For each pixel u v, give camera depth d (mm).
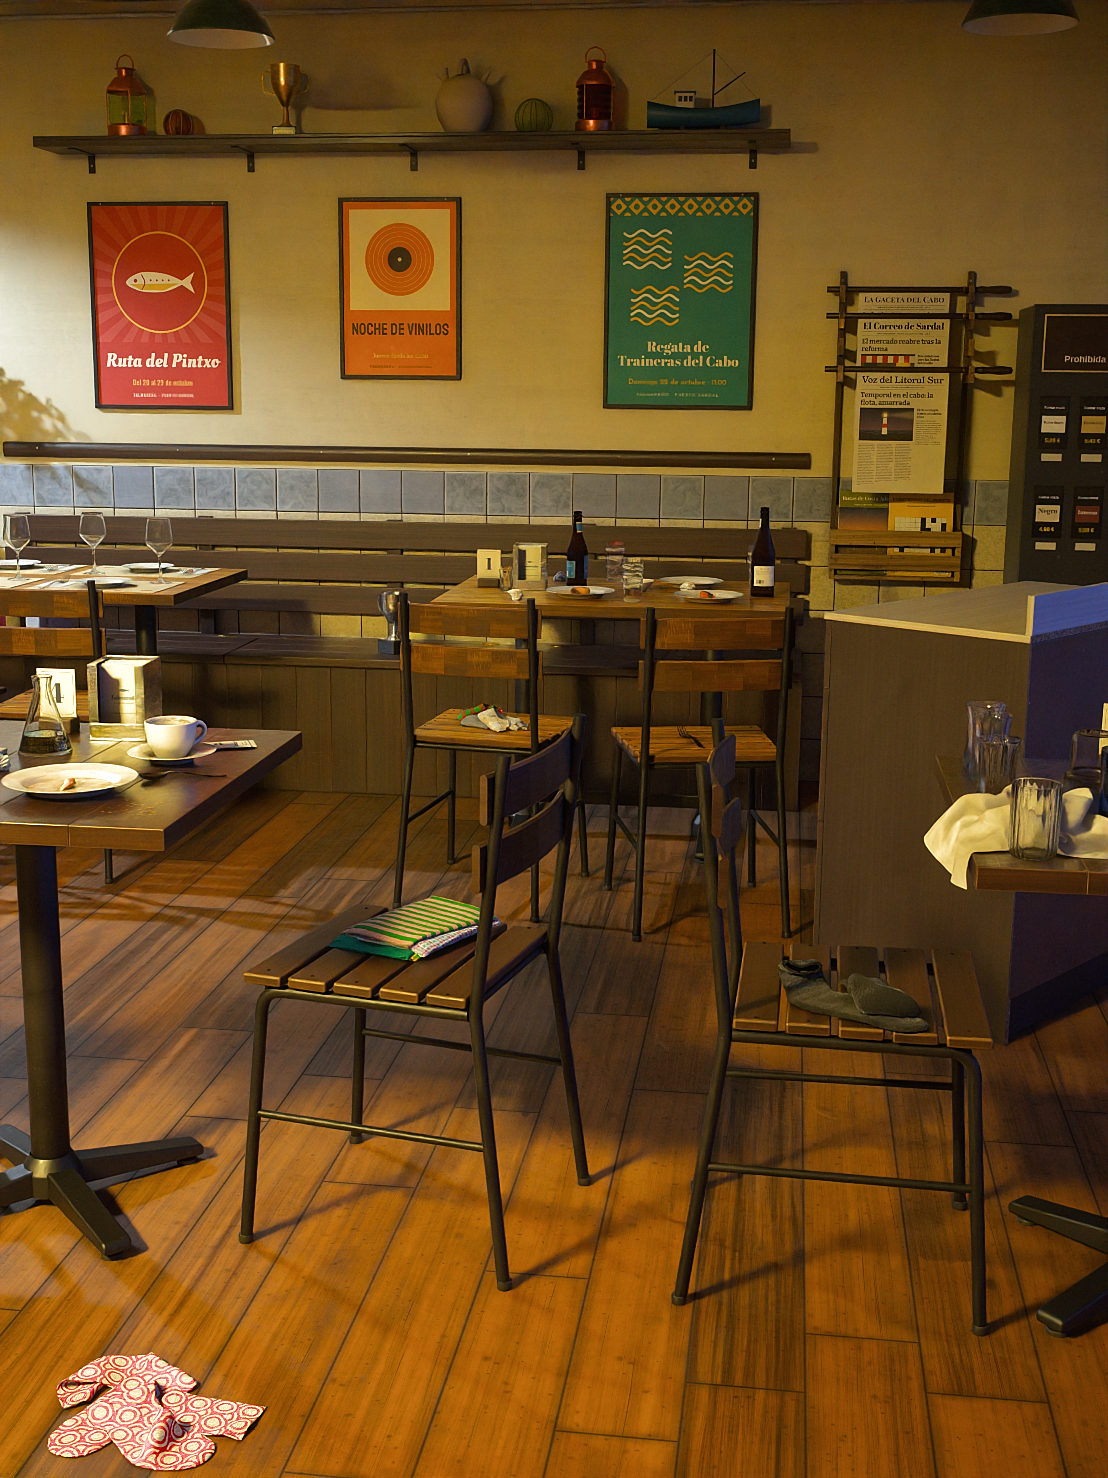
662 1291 2671
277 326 6030
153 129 5957
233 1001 3892
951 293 5701
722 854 2514
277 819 5493
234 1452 2261
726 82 5670
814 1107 3353
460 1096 3389
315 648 5940
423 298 5933
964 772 2817
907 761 3739
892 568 5785
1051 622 3554
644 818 4312
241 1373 2441
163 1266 2732
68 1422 2314
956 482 5807
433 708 5751
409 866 4979
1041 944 3731
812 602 5959
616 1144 3183
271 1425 2320
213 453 6129
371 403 6037
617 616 4840
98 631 4677
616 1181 3036
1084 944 3886
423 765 5794
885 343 5659
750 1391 2409
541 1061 2996
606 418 5935
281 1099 3367
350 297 5967
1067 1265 2760
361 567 6107
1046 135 5567
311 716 5815
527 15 5715
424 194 5873
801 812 5643
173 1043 3644
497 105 5784
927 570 5770
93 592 4640
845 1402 2385
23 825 2448
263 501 6158
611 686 5653
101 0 5871
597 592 5083
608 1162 3109
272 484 6141
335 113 5862
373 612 6133
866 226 5697
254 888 4752
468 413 5997
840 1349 2515
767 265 5764
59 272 6099
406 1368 2457
